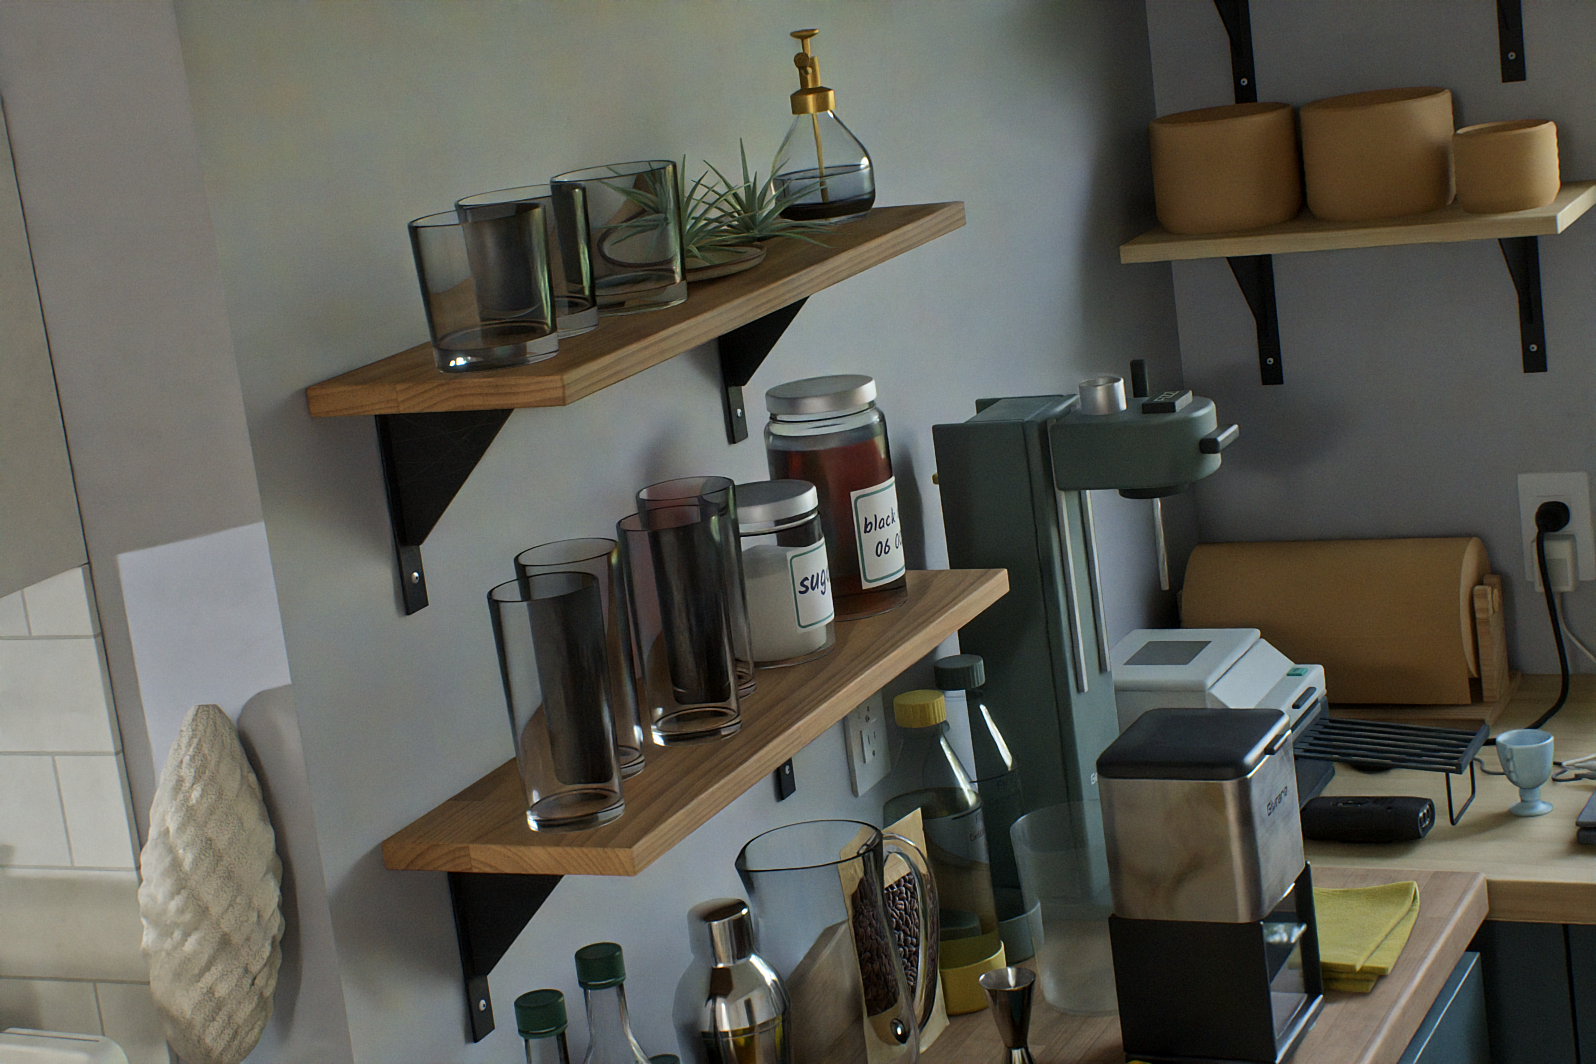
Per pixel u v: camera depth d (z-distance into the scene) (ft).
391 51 6.443
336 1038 6.228
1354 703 10.535
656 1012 7.377
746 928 7.078
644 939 7.332
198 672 6.147
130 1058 6.427
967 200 9.277
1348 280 10.732
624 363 6.084
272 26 6.063
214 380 5.955
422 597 6.461
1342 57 10.552
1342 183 10.075
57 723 6.289
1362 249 10.684
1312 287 10.791
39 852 6.393
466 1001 6.611
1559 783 9.633
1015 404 8.738
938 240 9.067
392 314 6.417
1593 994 8.987
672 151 7.565
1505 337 10.554
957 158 9.214
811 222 7.262
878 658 7.198
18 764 6.359
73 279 6.036
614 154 7.298
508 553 6.811
